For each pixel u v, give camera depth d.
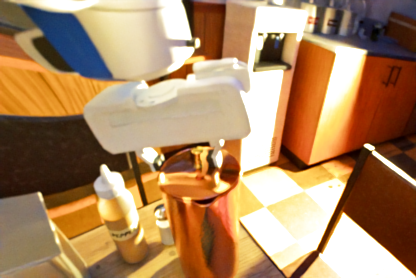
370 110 1.886
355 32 1.789
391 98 1.948
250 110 0.274
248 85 0.252
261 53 1.345
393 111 2.104
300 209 1.702
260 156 1.793
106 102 0.222
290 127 1.833
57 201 1.253
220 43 1.347
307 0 1.466
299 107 1.686
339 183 1.957
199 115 0.260
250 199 1.665
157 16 0.169
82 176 0.633
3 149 0.512
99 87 1.069
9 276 0.226
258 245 0.533
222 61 0.227
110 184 0.325
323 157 1.917
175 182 0.304
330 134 1.783
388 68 1.657
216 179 0.321
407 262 0.712
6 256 0.231
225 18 1.247
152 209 0.528
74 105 1.049
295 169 1.953
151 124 0.259
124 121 0.252
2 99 0.929
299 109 1.694
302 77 1.550
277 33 1.267
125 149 0.280
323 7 1.449
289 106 1.750
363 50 1.392
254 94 1.404
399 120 2.277
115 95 0.230
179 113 0.256
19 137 0.514
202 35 1.238
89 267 0.405
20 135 0.513
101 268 0.411
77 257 0.363
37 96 0.965
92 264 0.410
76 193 1.303
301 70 1.529
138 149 0.284
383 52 1.516
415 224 0.662
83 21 0.160
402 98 2.050
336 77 1.431
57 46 0.172
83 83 1.021
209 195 0.306
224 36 1.283
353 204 0.771
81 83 1.017
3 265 0.225
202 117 0.262
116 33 0.164
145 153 0.299
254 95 1.409
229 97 0.247
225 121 0.270
